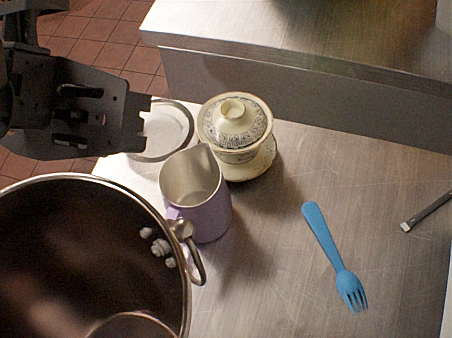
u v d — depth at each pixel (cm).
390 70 77.1
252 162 68.8
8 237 42.0
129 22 222.6
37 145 30.5
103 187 38.8
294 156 69.6
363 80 81.3
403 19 83.2
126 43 215.0
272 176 68.2
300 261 61.4
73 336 55.4
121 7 229.3
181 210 56.4
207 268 62.0
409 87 78.7
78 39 220.0
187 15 87.3
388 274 59.3
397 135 89.9
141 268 48.2
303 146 70.4
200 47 86.4
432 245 60.6
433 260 59.5
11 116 26.7
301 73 84.4
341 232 62.9
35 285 47.3
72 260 48.4
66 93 31.2
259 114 63.5
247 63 86.4
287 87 88.6
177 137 72.9
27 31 27.9
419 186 65.4
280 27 83.7
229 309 58.9
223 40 83.4
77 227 44.7
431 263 59.3
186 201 67.1
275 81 88.2
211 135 62.7
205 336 57.3
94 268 50.3
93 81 28.1
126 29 220.1
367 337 55.4
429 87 77.1
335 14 84.7
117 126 27.3
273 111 95.6
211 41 84.4
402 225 62.1
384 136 91.4
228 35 83.6
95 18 226.9
